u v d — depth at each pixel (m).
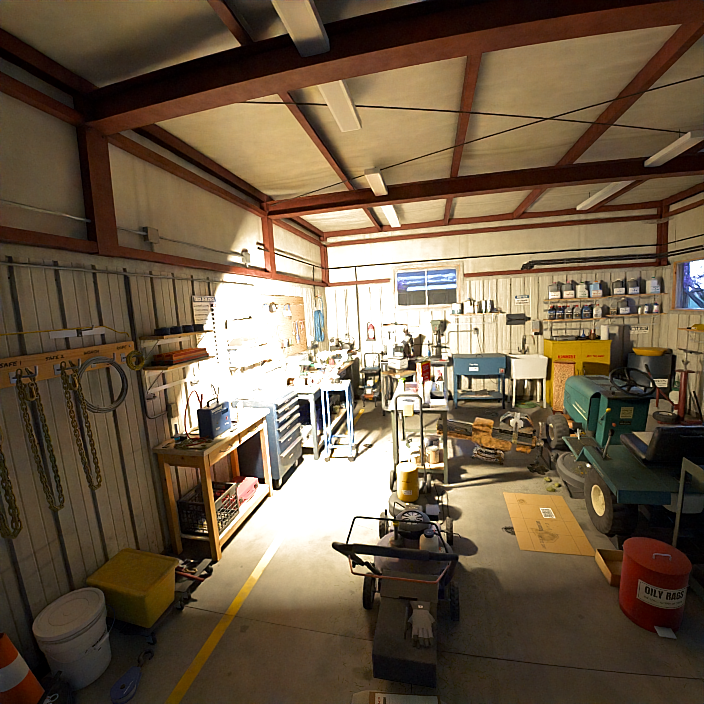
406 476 2.874
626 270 5.434
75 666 1.560
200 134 2.643
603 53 1.887
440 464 3.489
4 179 1.571
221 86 1.692
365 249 6.346
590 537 2.496
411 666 1.503
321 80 1.696
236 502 2.836
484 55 1.936
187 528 2.673
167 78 1.820
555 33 1.424
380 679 1.609
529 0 1.404
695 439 2.165
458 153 3.048
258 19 1.601
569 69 2.036
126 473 2.220
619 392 2.967
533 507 2.923
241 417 3.019
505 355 6.045
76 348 1.898
